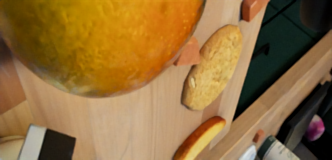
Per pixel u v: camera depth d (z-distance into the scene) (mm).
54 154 86
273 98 742
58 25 90
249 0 348
